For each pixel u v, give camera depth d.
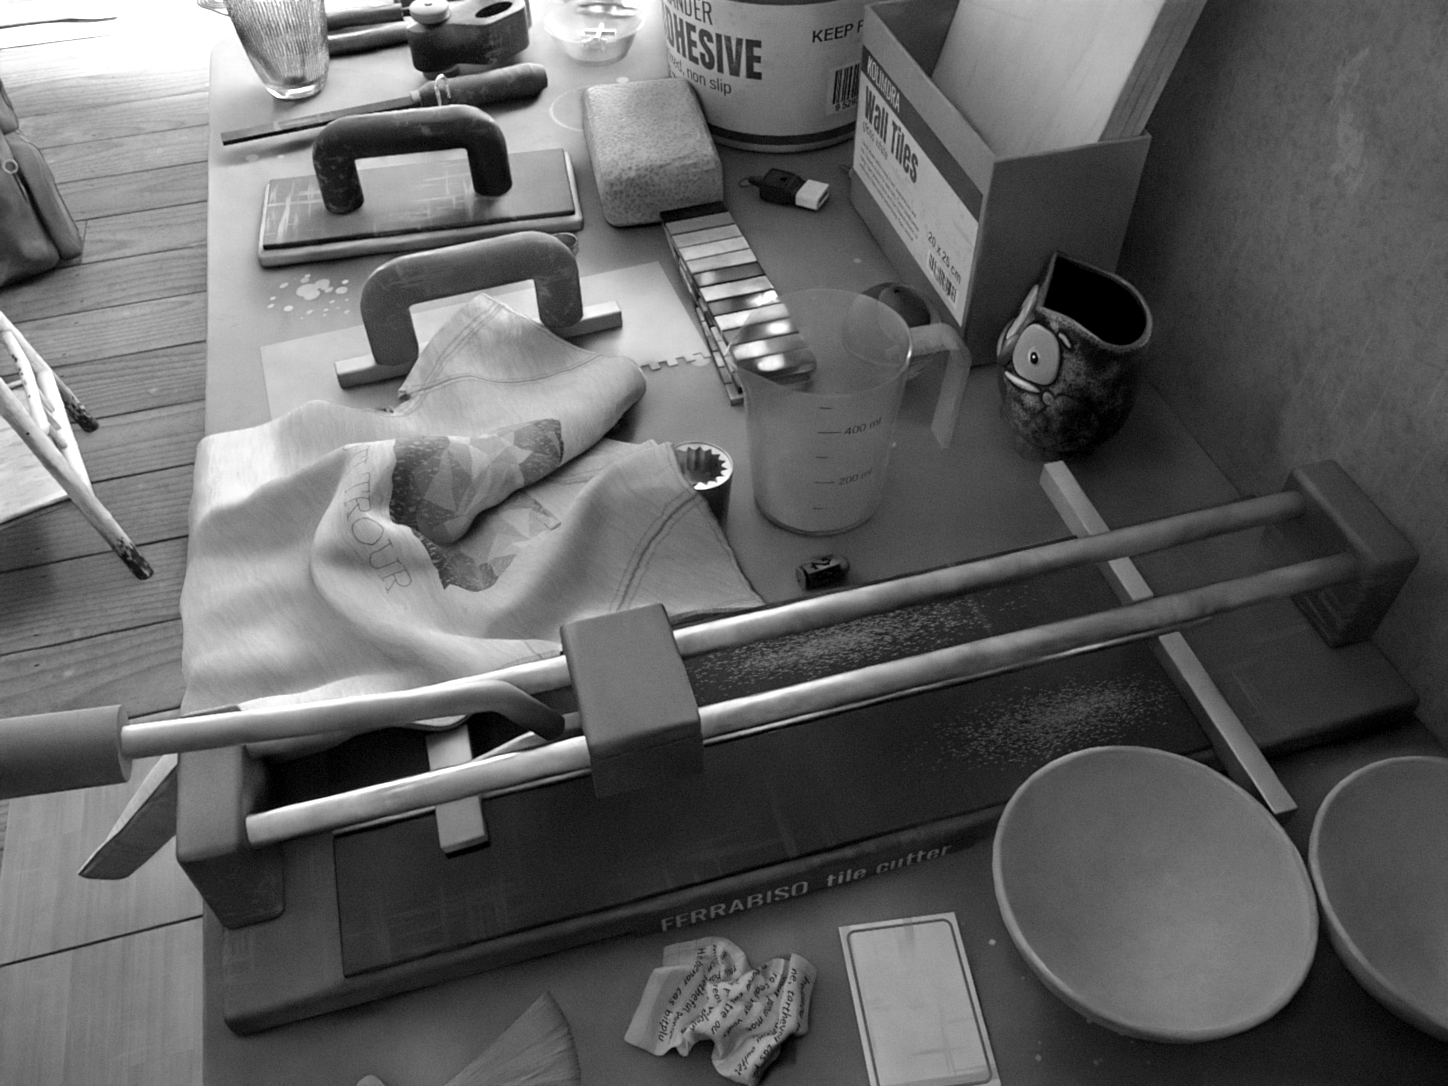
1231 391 0.767
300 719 0.485
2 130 2.037
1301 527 0.619
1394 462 0.642
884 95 0.830
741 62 0.936
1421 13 0.563
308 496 0.692
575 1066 0.505
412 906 0.526
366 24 1.155
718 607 0.657
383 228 0.895
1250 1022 0.455
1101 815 0.550
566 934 0.523
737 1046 0.505
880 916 0.549
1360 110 0.612
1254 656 0.617
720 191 0.913
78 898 1.387
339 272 0.887
